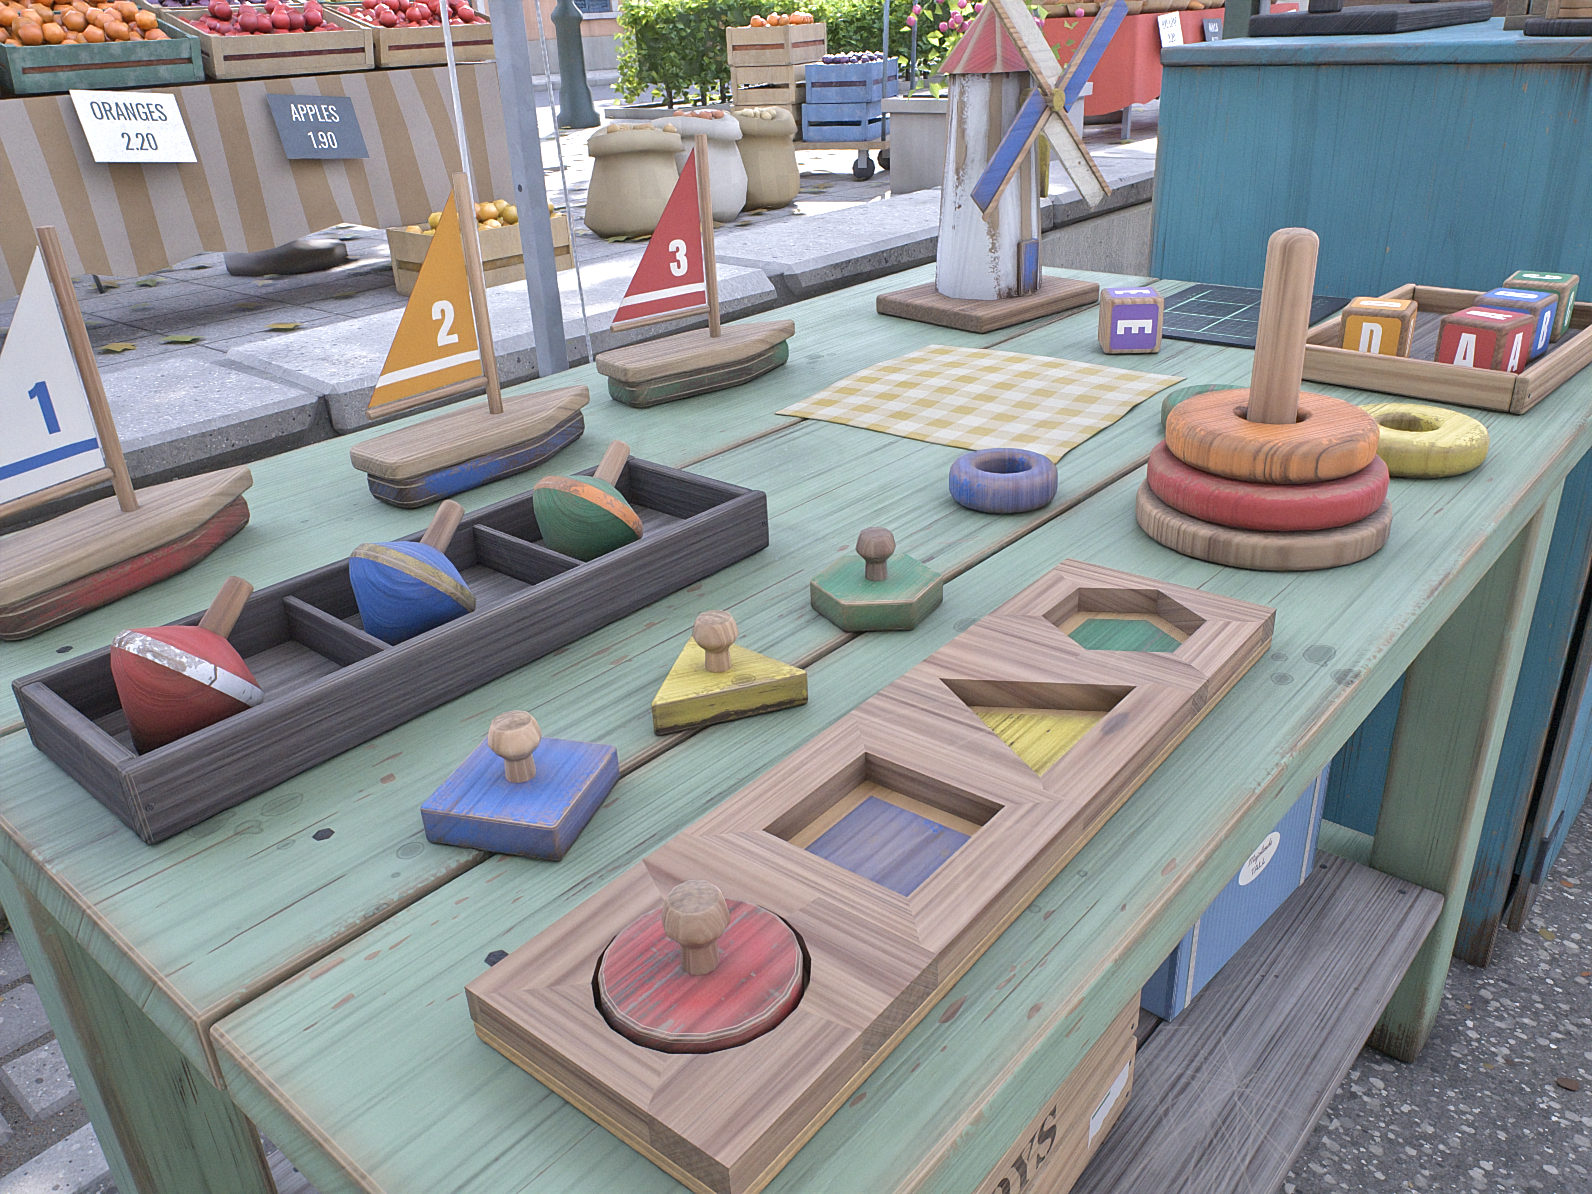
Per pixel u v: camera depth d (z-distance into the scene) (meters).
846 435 0.750
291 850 0.395
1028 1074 0.308
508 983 0.311
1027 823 0.362
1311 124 1.058
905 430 0.751
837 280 2.215
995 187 0.918
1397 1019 1.113
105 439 0.577
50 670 0.450
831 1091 0.286
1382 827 1.055
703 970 0.306
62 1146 1.112
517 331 1.755
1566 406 0.740
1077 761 0.390
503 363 1.710
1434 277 1.037
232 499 0.633
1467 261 1.016
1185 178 1.145
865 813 0.388
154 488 0.622
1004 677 0.440
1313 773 0.445
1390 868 1.064
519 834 0.381
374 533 0.640
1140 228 3.037
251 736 0.414
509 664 0.491
